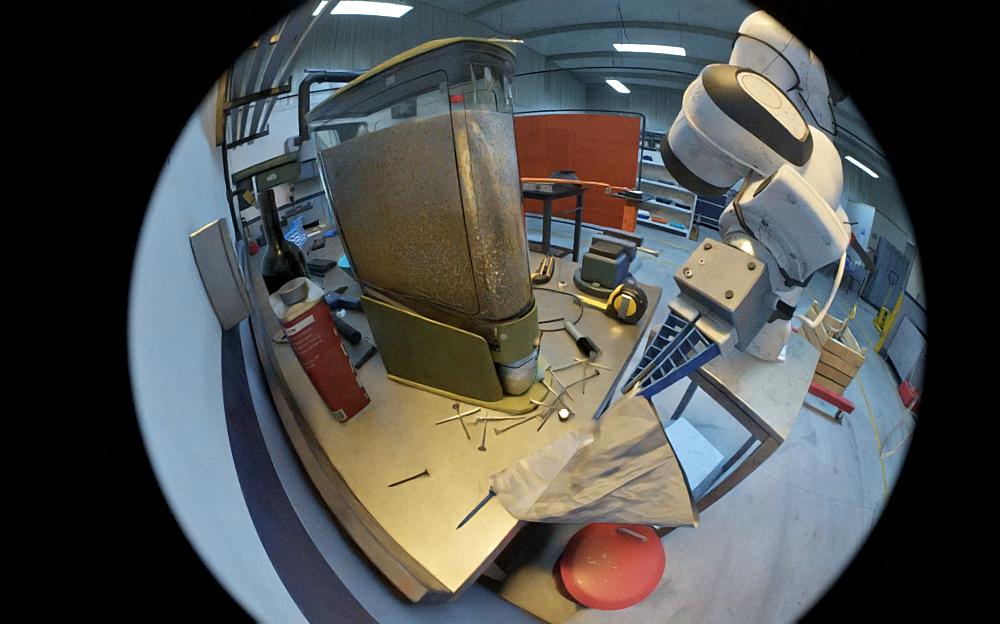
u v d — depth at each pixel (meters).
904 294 1.019
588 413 0.344
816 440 1.031
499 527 0.225
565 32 3.197
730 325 0.154
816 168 0.106
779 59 0.098
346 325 0.456
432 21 2.341
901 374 1.018
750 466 0.384
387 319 0.310
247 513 0.054
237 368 0.169
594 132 2.581
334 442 0.285
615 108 6.752
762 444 0.359
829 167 0.100
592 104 7.056
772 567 0.546
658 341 0.203
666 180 4.300
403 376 0.369
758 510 0.823
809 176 0.112
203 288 0.133
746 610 0.425
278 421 0.232
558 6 2.326
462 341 0.294
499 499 0.244
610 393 0.391
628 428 0.192
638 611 0.588
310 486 0.181
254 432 0.129
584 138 2.684
